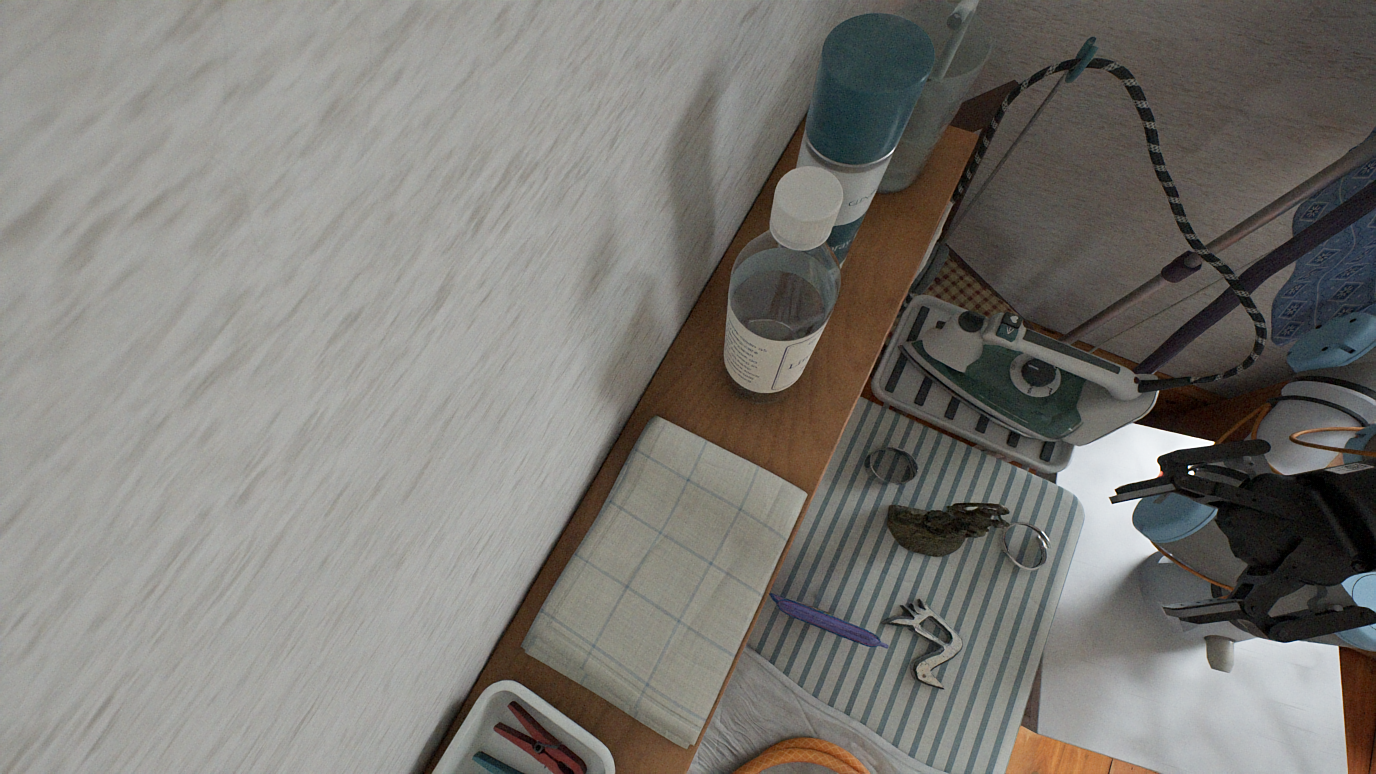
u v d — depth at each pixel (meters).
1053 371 0.657
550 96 0.164
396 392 0.161
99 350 0.089
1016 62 0.938
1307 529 0.352
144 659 0.124
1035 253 1.281
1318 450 0.514
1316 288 0.723
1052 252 1.255
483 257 0.170
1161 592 0.653
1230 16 0.754
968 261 1.411
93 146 0.078
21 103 0.070
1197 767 0.619
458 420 0.199
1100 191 1.069
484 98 0.141
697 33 0.233
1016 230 1.250
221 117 0.090
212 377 0.109
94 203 0.081
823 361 0.421
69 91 0.073
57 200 0.077
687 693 0.343
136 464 0.103
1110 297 1.288
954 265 1.189
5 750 0.105
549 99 0.164
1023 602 0.645
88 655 0.111
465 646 0.318
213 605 0.135
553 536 0.381
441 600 0.258
